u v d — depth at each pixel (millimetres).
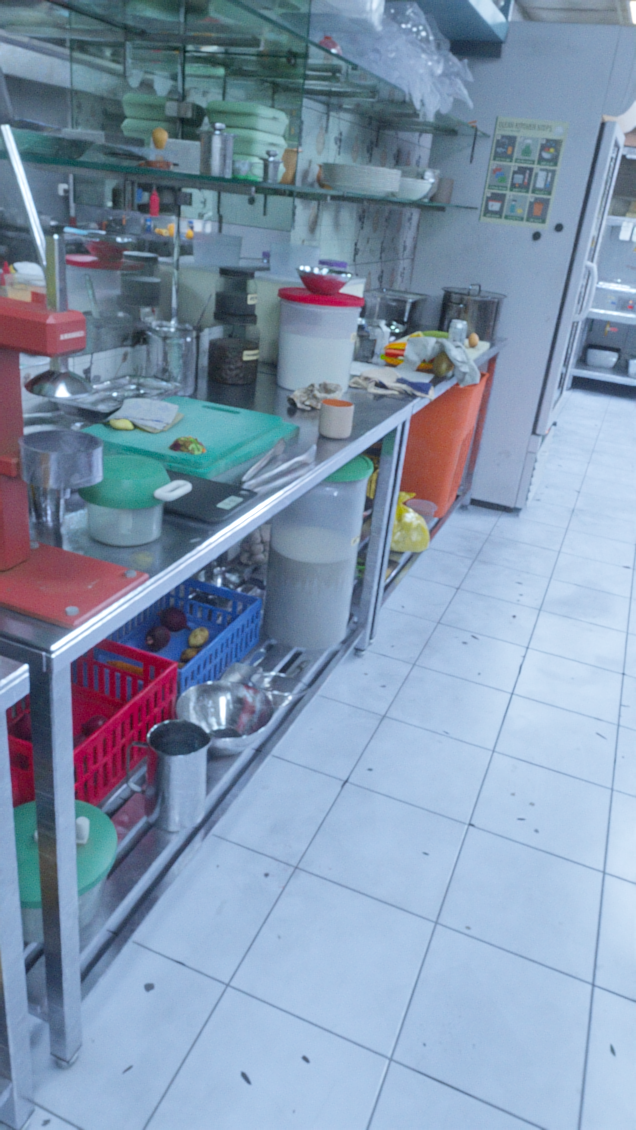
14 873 1053
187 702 1993
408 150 3884
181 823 1696
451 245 3744
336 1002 1537
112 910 1507
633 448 5597
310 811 2001
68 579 1107
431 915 1748
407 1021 1516
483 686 2607
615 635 3027
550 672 2731
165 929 1645
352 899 1765
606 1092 1433
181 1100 1345
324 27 2132
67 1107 1316
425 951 1664
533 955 1681
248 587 2764
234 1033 1460
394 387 2457
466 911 1768
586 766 2282
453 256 3758
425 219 3746
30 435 1026
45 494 1260
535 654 2832
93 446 1052
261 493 1533
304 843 1901
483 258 3712
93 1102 1327
